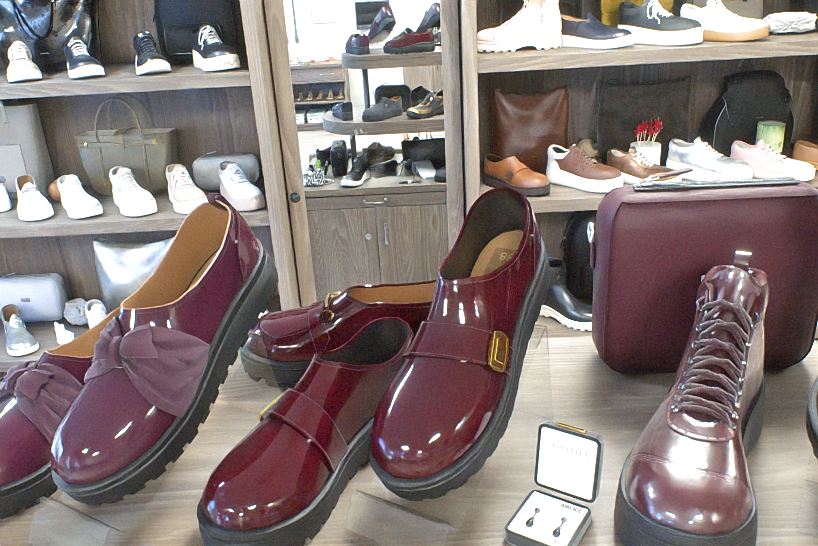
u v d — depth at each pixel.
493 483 0.633
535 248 0.633
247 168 2.596
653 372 0.778
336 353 0.695
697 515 0.498
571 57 2.143
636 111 2.537
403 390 0.572
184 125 2.710
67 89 2.200
